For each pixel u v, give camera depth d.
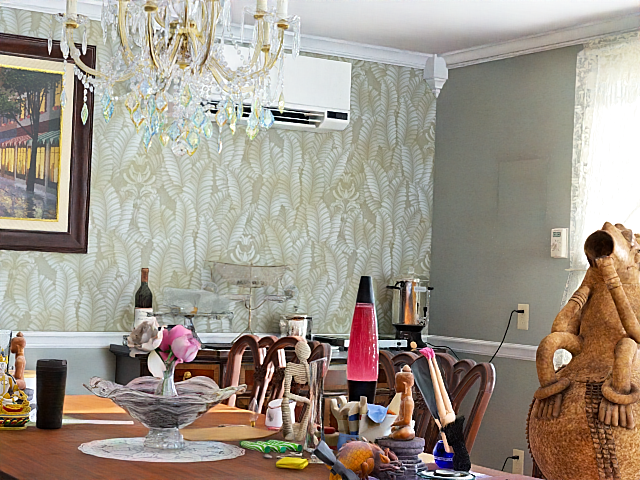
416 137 6.078
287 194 5.688
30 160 5.028
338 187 5.836
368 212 5.926
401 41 5.738
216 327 5.494
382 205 5.970
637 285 2.300
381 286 5.966
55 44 5.048
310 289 5.753
